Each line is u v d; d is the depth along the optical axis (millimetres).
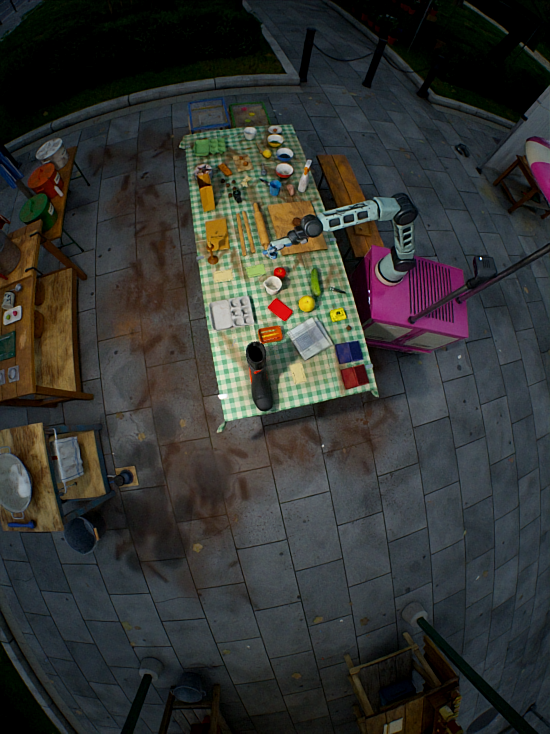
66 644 1604
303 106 2660
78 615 1691
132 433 1999
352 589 1947
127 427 2002
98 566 1806
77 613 1694
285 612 1878
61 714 1329
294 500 2030
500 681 1791
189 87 2487
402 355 2263
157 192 2312
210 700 1491
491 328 2399
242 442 2061
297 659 1803
